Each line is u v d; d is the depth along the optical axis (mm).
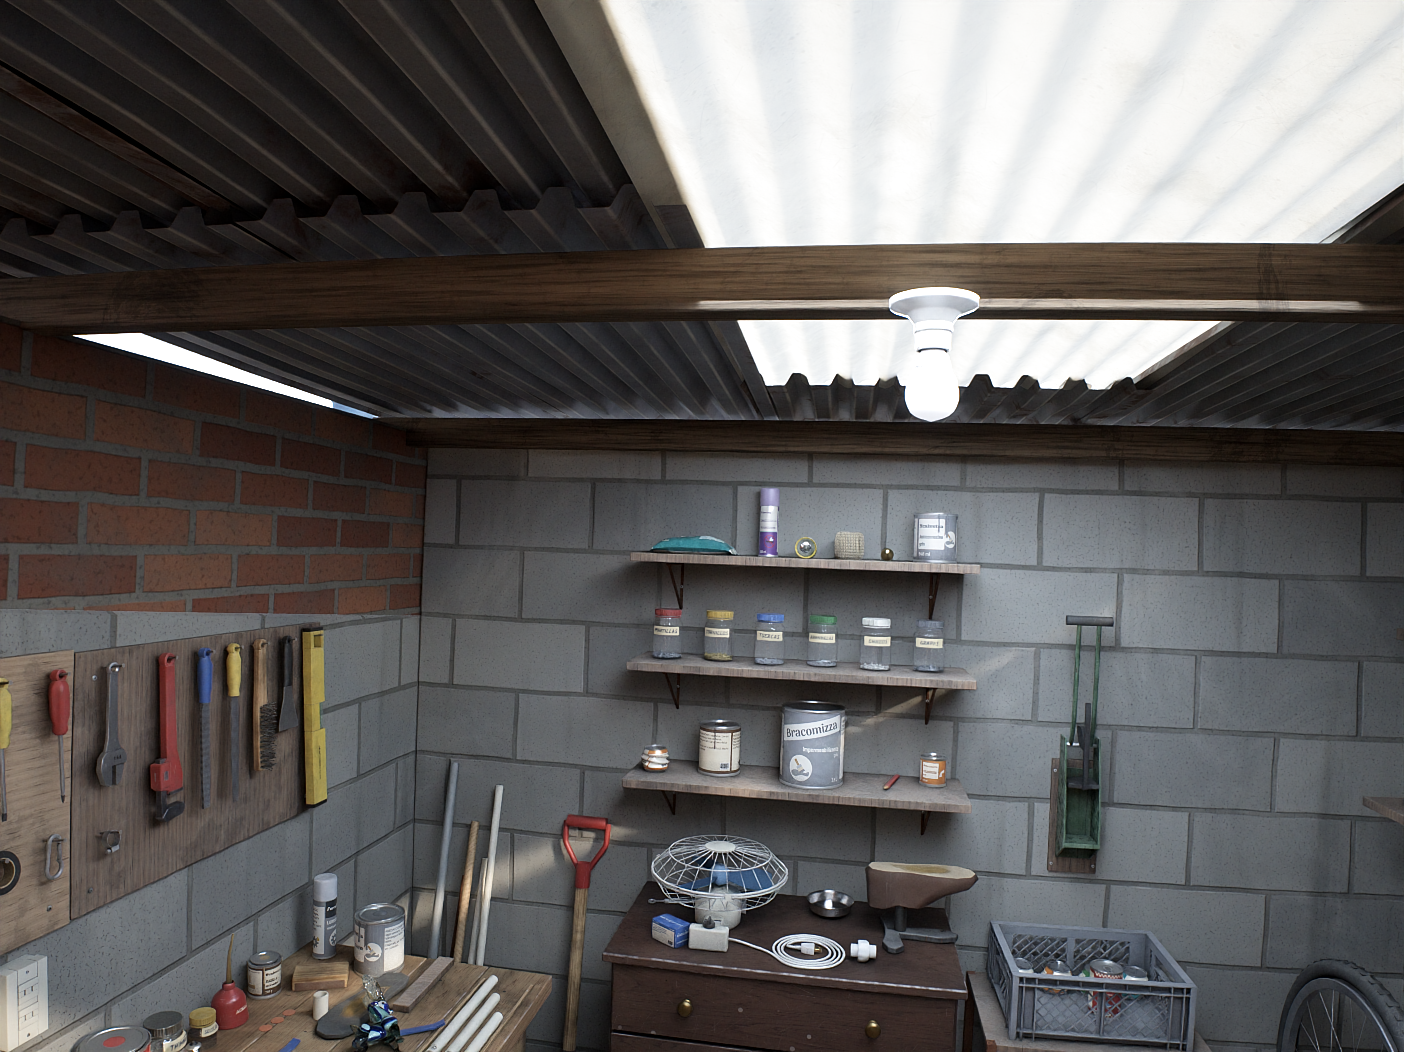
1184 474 2186
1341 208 910
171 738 1503
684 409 2391
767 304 1054
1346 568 2111
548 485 2467
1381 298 932
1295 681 2123
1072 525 2228
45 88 845
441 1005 1747
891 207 1016
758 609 2357
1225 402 1869
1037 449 2137
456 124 877
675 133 842
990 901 2230
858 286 1035
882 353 1653
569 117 855
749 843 2340
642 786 2150
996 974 2112
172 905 1571
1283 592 2136
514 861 2448
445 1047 1596
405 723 2451
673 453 2410
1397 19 587
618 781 2406
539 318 1129
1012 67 709
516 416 2559
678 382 1939
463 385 2072
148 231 1115
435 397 2264
